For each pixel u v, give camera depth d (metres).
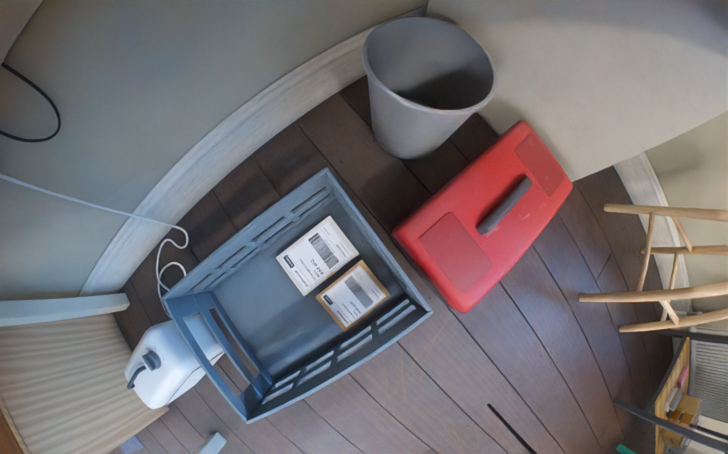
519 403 0.520
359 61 0.592
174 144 0.410
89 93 0.181
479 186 0.432
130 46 0.190
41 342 0.195
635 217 0.619
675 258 0.393
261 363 0.525
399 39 0.444
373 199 0.609
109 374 0.372
